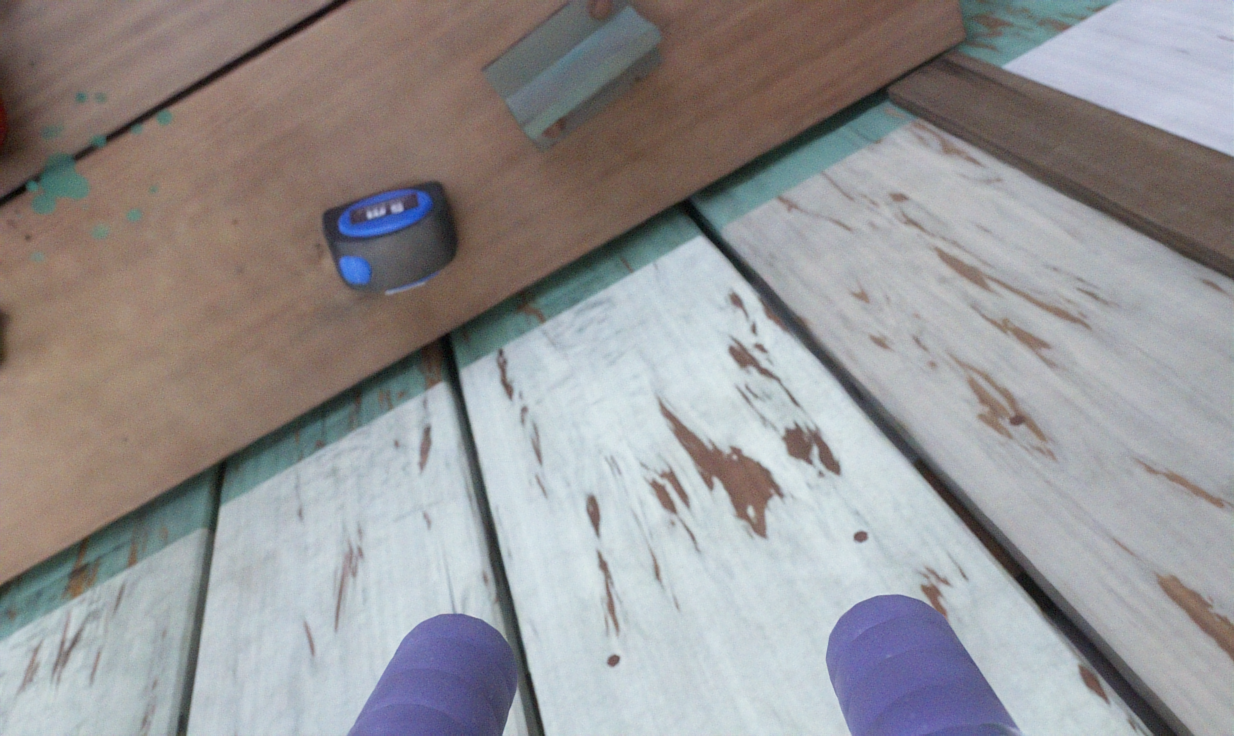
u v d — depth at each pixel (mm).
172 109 490
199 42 476
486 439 518
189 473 606
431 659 91
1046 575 319
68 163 490
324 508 538
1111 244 418
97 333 542
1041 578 324
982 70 553
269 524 552
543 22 512
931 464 385
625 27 509
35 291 520
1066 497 335
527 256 587
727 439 434
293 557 516
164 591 548
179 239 526
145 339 551
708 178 591
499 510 468
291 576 504
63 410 561
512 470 487
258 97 497
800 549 369
